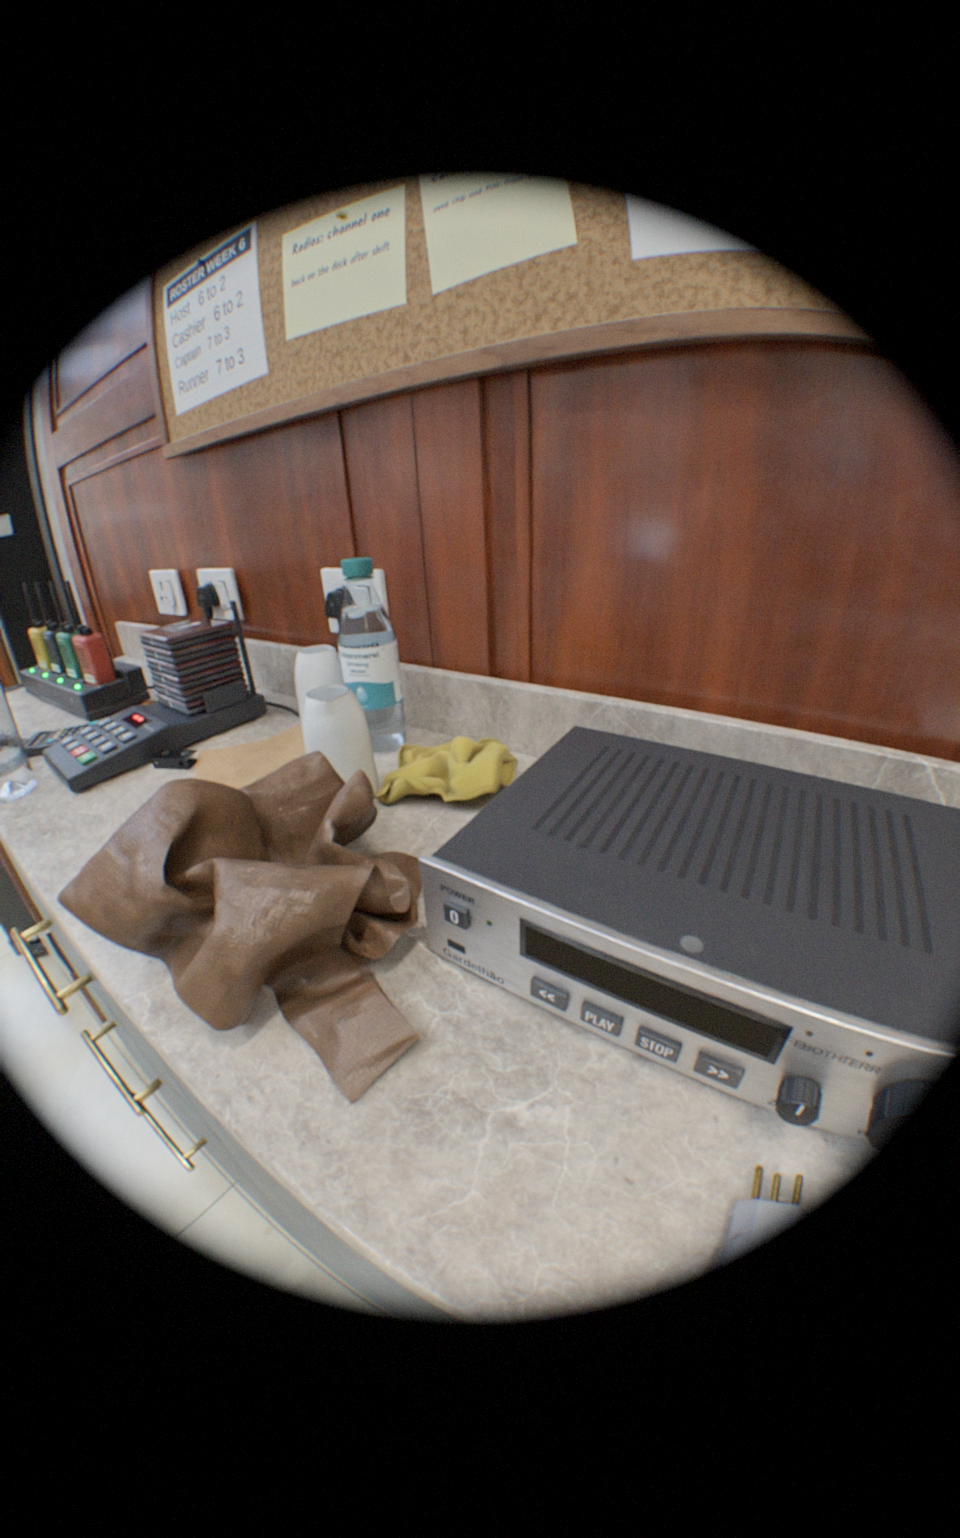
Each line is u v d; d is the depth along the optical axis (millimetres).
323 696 476
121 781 550
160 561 931
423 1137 218
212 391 636
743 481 375
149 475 843
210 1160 914
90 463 963
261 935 244
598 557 467
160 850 266
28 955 449
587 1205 187
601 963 230
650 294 335
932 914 216
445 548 546
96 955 318
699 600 432
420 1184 199
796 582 382
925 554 321
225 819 318
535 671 556
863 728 393
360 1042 247
